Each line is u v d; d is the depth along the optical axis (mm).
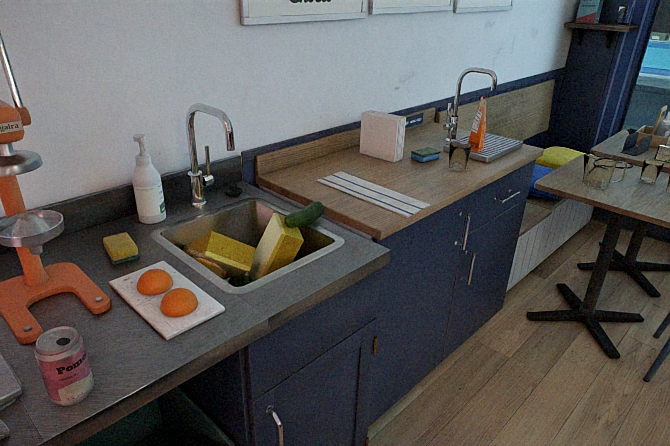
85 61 1159
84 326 931
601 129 3289
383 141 1797
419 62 2114
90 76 1179
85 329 923
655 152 2544
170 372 830
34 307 980
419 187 1589
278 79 1592
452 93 2394
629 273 2843
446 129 1992
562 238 2986
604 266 2291
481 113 1817
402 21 1941
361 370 1368
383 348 1598
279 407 1149
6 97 1070
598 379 2098
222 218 1409
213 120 1468
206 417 1211
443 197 1521
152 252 1183
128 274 1073
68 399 746
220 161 1515
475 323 2160
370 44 1852
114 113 1249
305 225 1329
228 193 1482
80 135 1208
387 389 1728
